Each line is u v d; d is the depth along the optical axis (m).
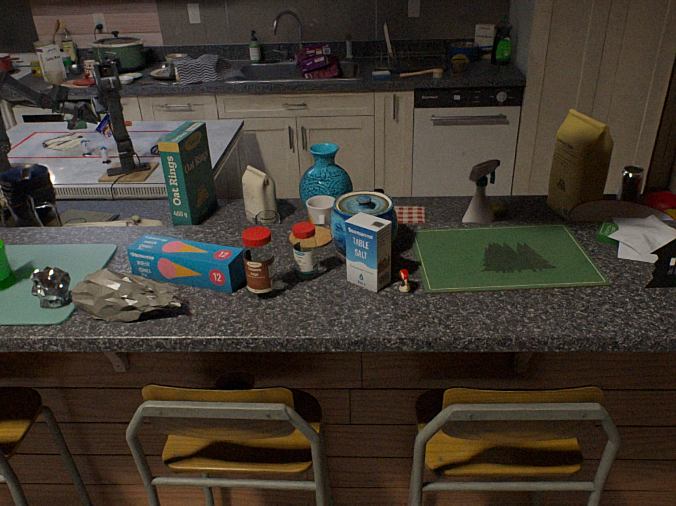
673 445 1.546
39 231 1.460
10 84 2.670
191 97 3.467
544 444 1.294
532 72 3.299
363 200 1.258
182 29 3.851
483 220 1.717
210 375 1.492
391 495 1.686
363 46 3.844
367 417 1.541
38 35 3.918
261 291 1.158
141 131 3.260
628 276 1.202
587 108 3.385
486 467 1.247
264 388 1.110
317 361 1.456
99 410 1.568
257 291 1.158
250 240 1.106
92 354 1.474
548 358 1.423
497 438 1.140
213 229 1.438
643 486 1.626
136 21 3.845
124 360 1.455
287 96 3.441
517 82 3.313
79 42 3.925
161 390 1.123
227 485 1.258
